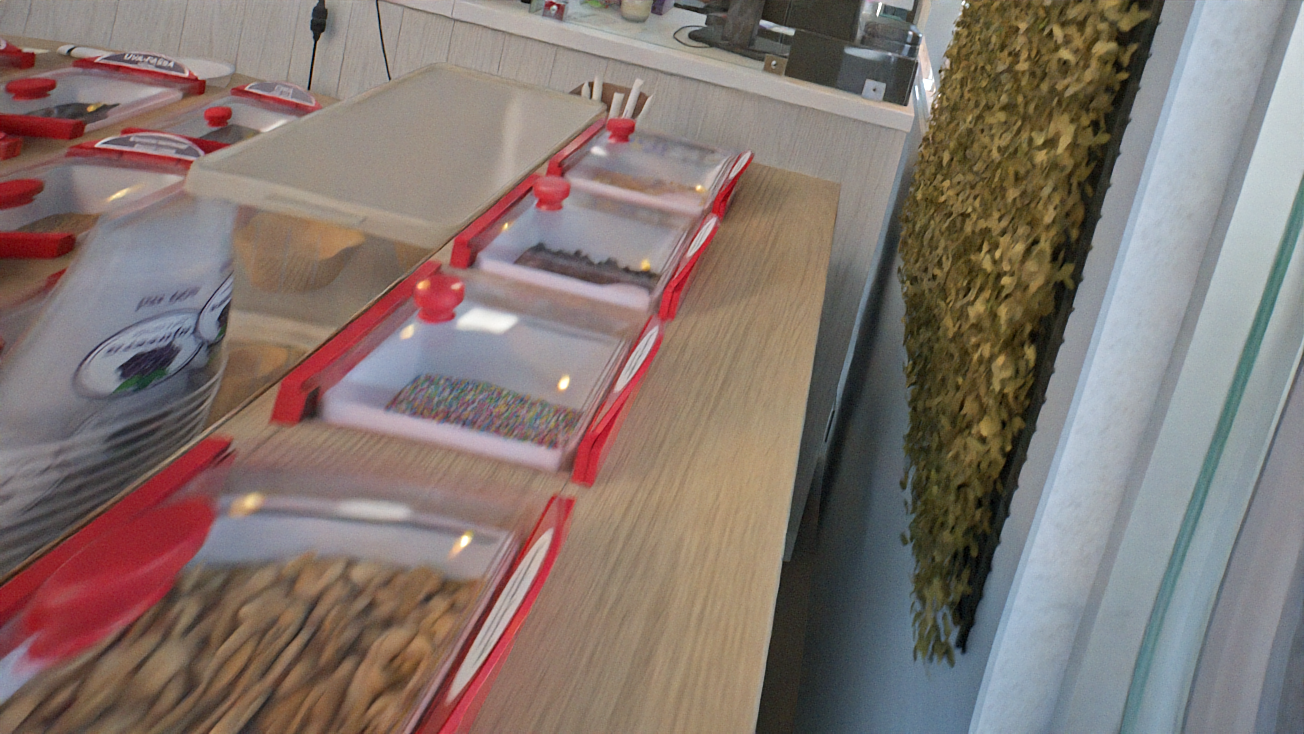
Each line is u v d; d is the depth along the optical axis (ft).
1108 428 2.119
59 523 2.074
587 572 1.408
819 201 3.207
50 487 1.861
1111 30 2.193
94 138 4.015
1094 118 2.279
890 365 5.284
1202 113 2.015
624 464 1.667
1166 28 2.119
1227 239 1.978
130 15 5.943
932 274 3.698
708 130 6.118
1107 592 2.097
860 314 8.023
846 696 3.939
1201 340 2.081
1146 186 2.037
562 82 6.054
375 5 5.961
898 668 3.108
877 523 4.307
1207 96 2.010
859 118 6.051
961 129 4.013
